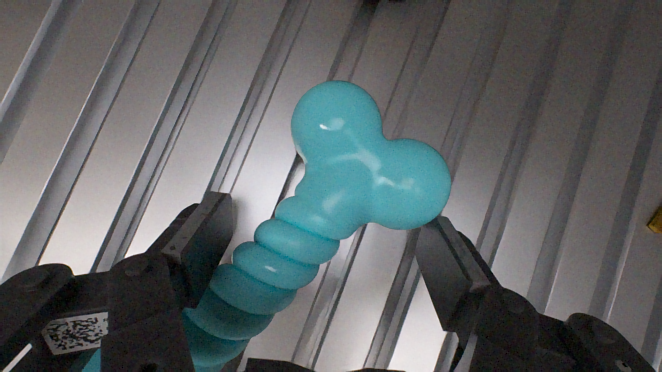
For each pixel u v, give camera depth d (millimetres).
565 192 142
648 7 144
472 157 132
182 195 121
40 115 119
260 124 126
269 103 126
